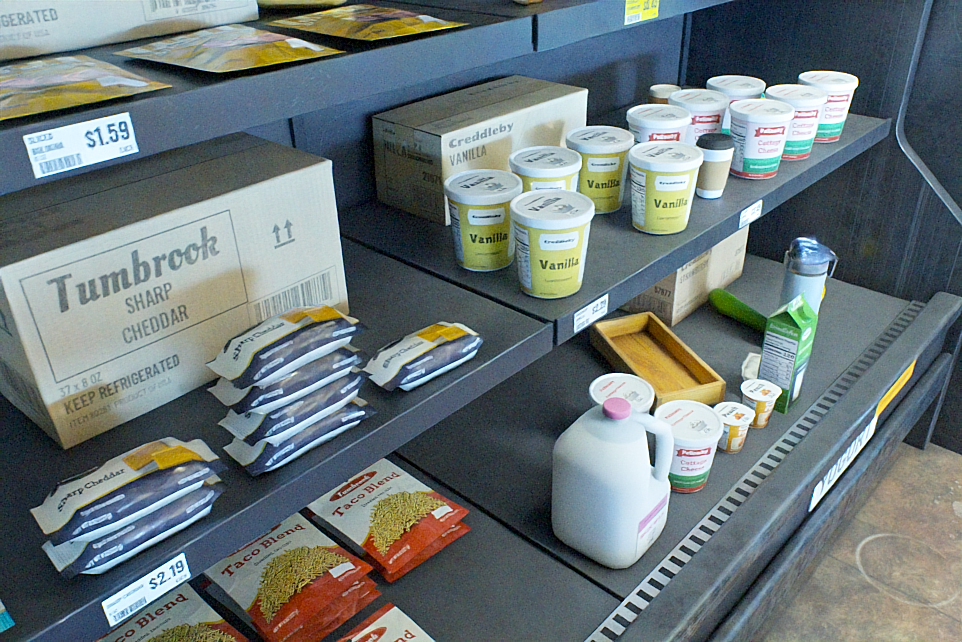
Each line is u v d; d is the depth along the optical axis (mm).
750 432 1520
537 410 1597
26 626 658
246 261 940
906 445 2092
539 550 1275
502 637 1135
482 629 1147
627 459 1151
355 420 868
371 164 1449
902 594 1676
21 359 810
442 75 818
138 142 612
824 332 1827
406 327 1063
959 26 1699
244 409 764
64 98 594
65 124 569
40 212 862
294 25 854
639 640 1066
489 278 1181
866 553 1776
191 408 917
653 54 2002
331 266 1043
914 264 1907
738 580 1270
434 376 953
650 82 2034
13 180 556
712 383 1572
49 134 563
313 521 1343
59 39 791
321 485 829
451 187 1166
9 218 849
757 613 1310
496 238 1170
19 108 575
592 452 1170
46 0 770
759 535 1227
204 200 880
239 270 937
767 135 1455
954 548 1782
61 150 572
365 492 1334
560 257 1081
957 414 2020
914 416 1792
